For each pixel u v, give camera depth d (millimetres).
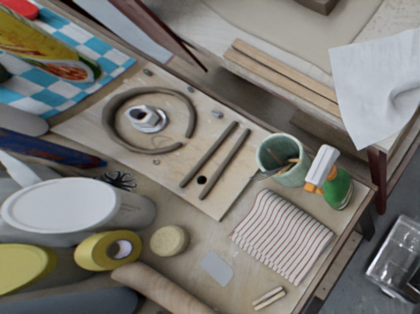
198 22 701
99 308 559
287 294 633
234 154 691
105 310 566
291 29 698
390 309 1363
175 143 691
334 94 649
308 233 640
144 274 609
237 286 638
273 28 698
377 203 1245
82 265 584
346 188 600
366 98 651
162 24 697
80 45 768
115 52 768
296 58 681
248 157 696
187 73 1402
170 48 801
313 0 681
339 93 648
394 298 1375
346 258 1165
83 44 769
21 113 698
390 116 631
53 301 529
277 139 614
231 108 742
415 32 679
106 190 593
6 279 580
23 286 579
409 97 654
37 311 510
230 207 673
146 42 1701
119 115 720
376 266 1408
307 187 458
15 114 691
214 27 699
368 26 701
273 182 693
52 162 699
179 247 634
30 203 587
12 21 674
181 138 708
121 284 642
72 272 616
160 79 744
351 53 681
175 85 741
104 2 1736
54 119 727
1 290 577
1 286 578
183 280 642
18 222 578
